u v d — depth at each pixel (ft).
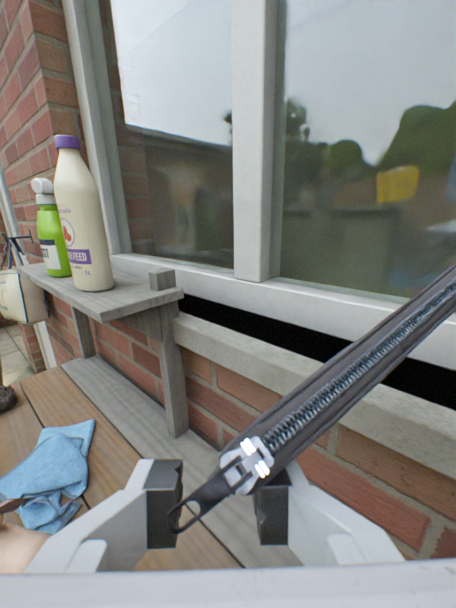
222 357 1.332
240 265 1.582
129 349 2.404
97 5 2.168
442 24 3.765
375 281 5.324
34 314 3.668
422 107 4.162
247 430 0.236
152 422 1.967
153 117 3.920
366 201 5.057
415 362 1.065
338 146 5.129
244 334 1.348
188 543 1.234
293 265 6.487
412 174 4.477
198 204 4.902
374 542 0.181
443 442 0.747
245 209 1.451
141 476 0.260
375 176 4.848
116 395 2.269
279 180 1.456
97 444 1.786
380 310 1.118
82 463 1.578
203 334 1.392
